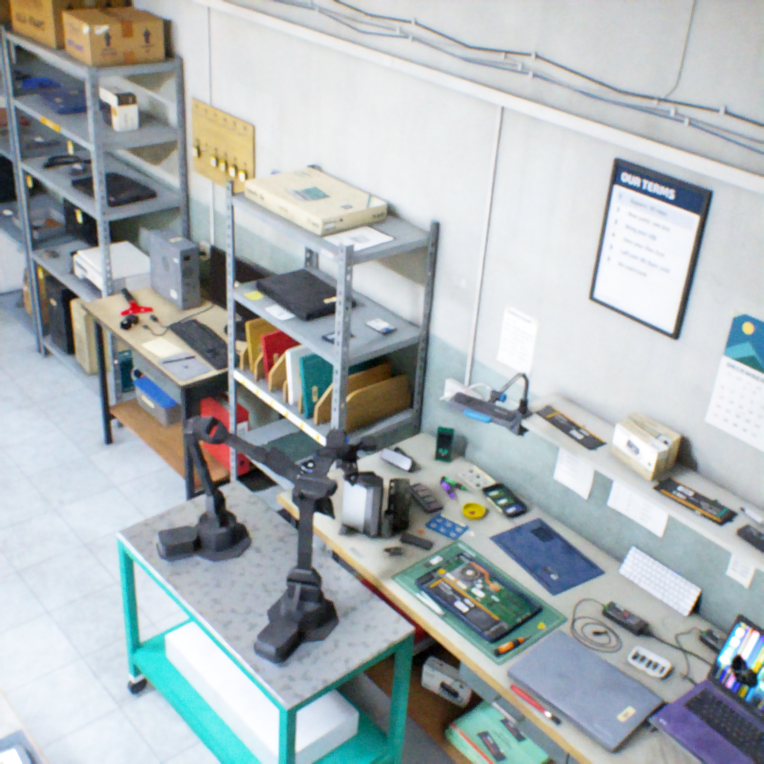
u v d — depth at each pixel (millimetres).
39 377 5499
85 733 3472
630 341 2988
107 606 4011
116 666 3743
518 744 3216
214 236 4722
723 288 2692
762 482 2772
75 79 5342
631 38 2691
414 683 3447
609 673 2804
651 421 2949
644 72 2690
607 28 2740
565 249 3081
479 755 3141
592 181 2927
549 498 3456
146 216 5216
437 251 3539
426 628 2980
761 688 2650
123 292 4692
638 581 3172
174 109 4678
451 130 3314
